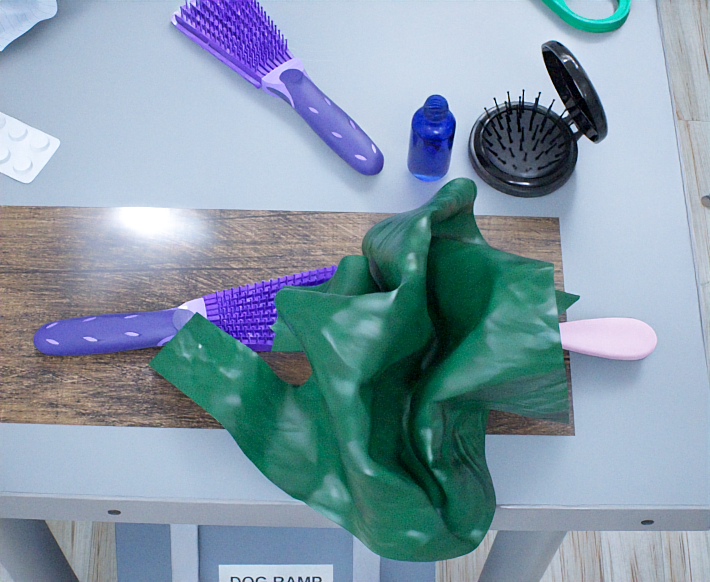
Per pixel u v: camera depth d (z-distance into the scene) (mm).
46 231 955
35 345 899
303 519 888
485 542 1735
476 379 806
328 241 957
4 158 980
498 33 1055
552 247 960
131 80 1023
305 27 1053
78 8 1057
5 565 1271
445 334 885
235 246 953
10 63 1029
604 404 903
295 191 978
